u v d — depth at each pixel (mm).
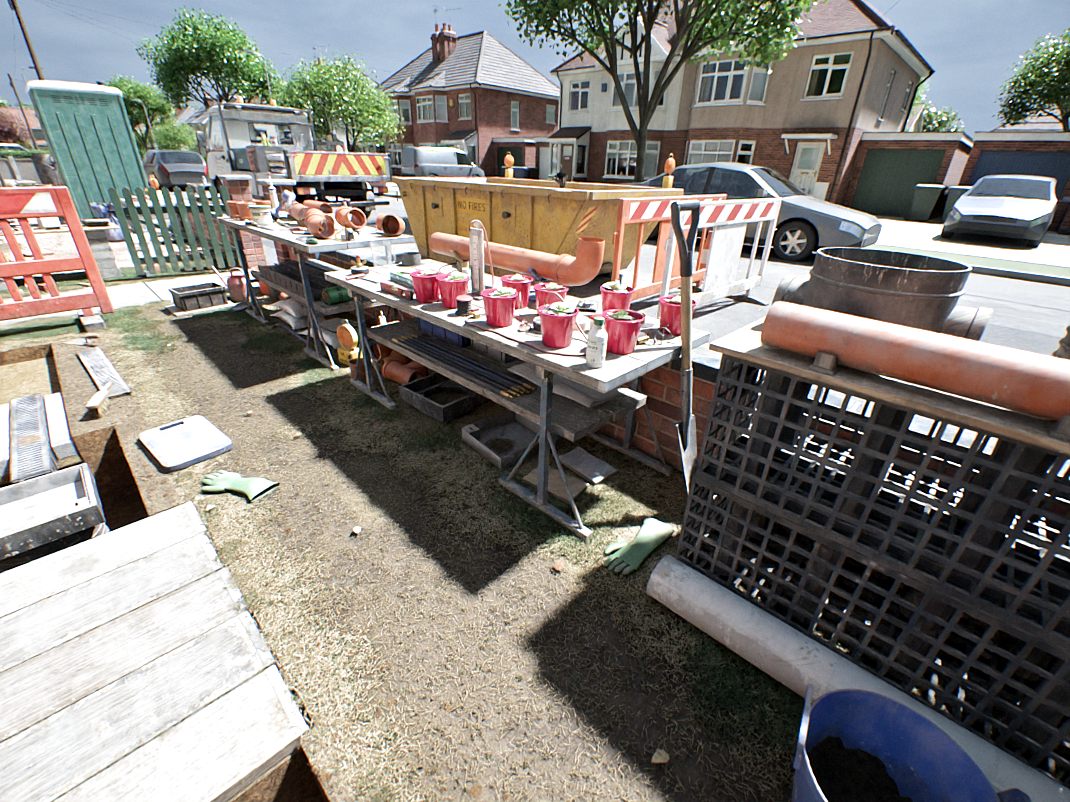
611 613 1419
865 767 1024
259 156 9410
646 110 10743
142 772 1005
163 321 3707
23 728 1072
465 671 1242
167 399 2561
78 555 1546
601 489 1949
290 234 2935
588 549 1652
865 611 1446
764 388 1154
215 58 27160
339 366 3009
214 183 11816
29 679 1173
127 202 4639
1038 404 809
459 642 1317
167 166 16819
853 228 6789
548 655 1291
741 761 1063
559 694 1195
